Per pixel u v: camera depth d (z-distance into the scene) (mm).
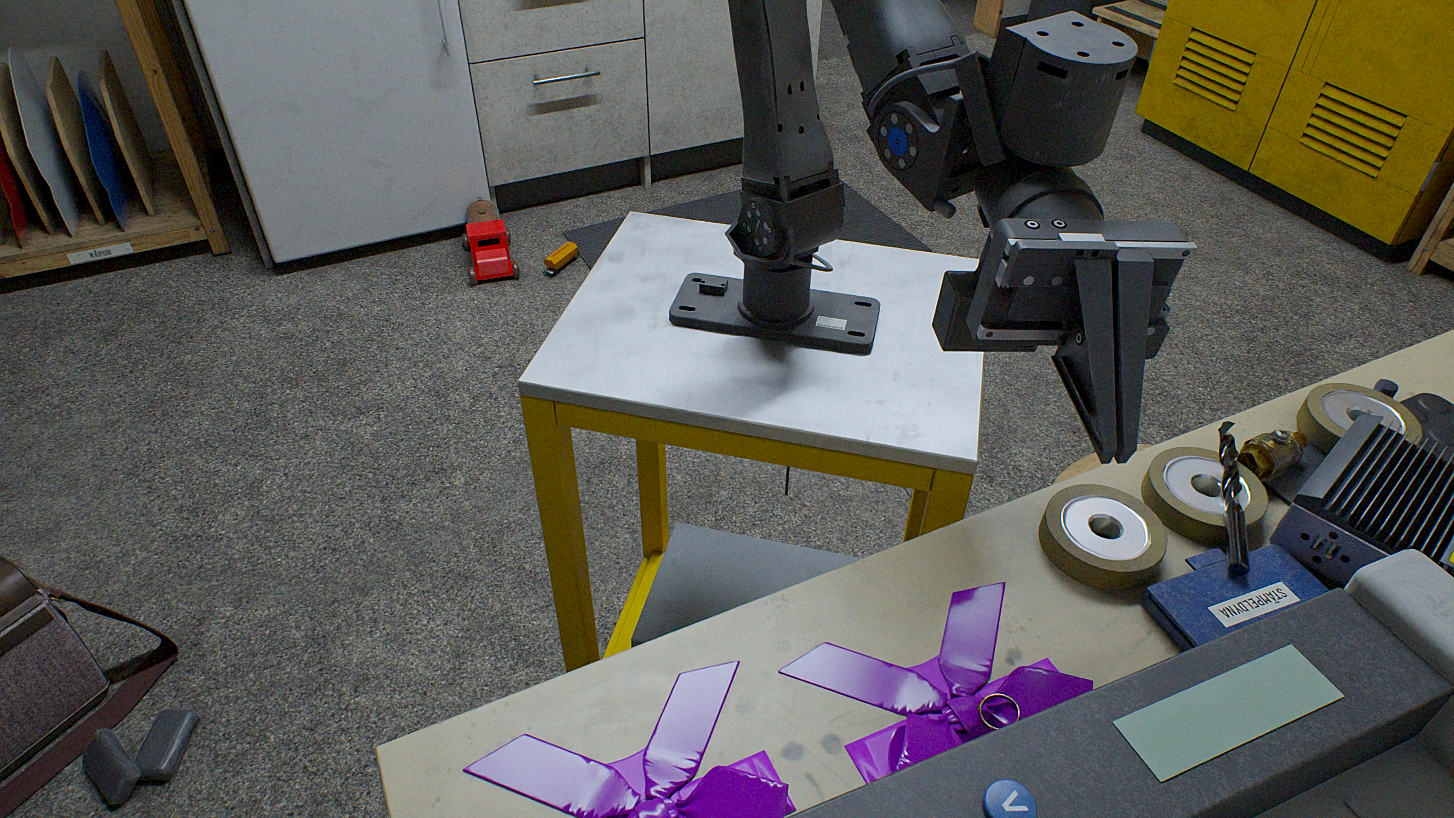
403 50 2055
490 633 1484
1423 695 341
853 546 1633
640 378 802
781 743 537
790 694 561
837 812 305
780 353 831
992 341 528
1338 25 2278
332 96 2047
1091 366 467
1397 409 735
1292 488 694
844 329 843
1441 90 2115
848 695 561
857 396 788
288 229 2176
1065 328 508
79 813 1256
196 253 2322
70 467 1750
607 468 1770
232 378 1955
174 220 2246
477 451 1800
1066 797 310
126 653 1446
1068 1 3272
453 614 1511
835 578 629
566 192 2554
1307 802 344
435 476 1747
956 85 582
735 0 708
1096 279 470
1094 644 592
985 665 578
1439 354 830
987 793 306
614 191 2598
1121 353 469
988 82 533
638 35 2318
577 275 2273
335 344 2049
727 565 1186
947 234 2448
